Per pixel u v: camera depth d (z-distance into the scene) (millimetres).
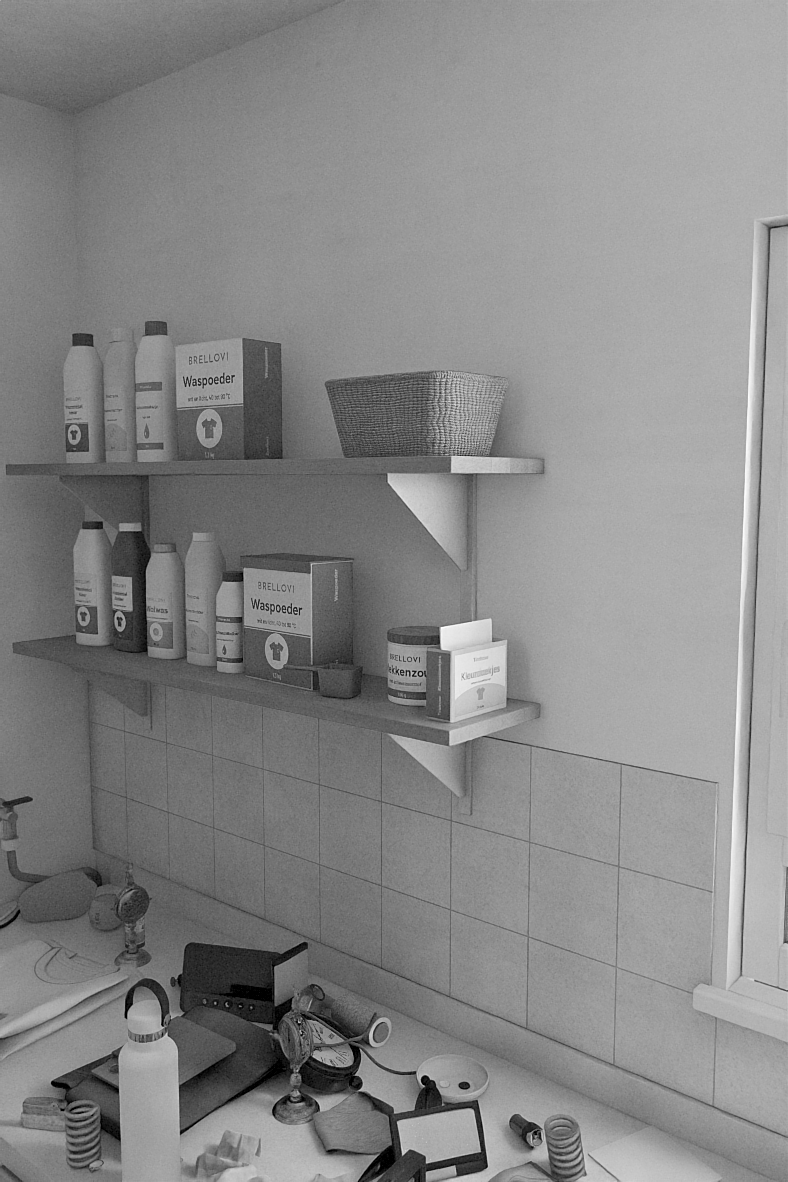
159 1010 1268
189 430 1748
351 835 1793
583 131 1400
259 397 1686
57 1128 1423
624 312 1382
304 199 1756
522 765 1541
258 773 1944
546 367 1468
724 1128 1363
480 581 1575
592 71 1384
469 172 1529
